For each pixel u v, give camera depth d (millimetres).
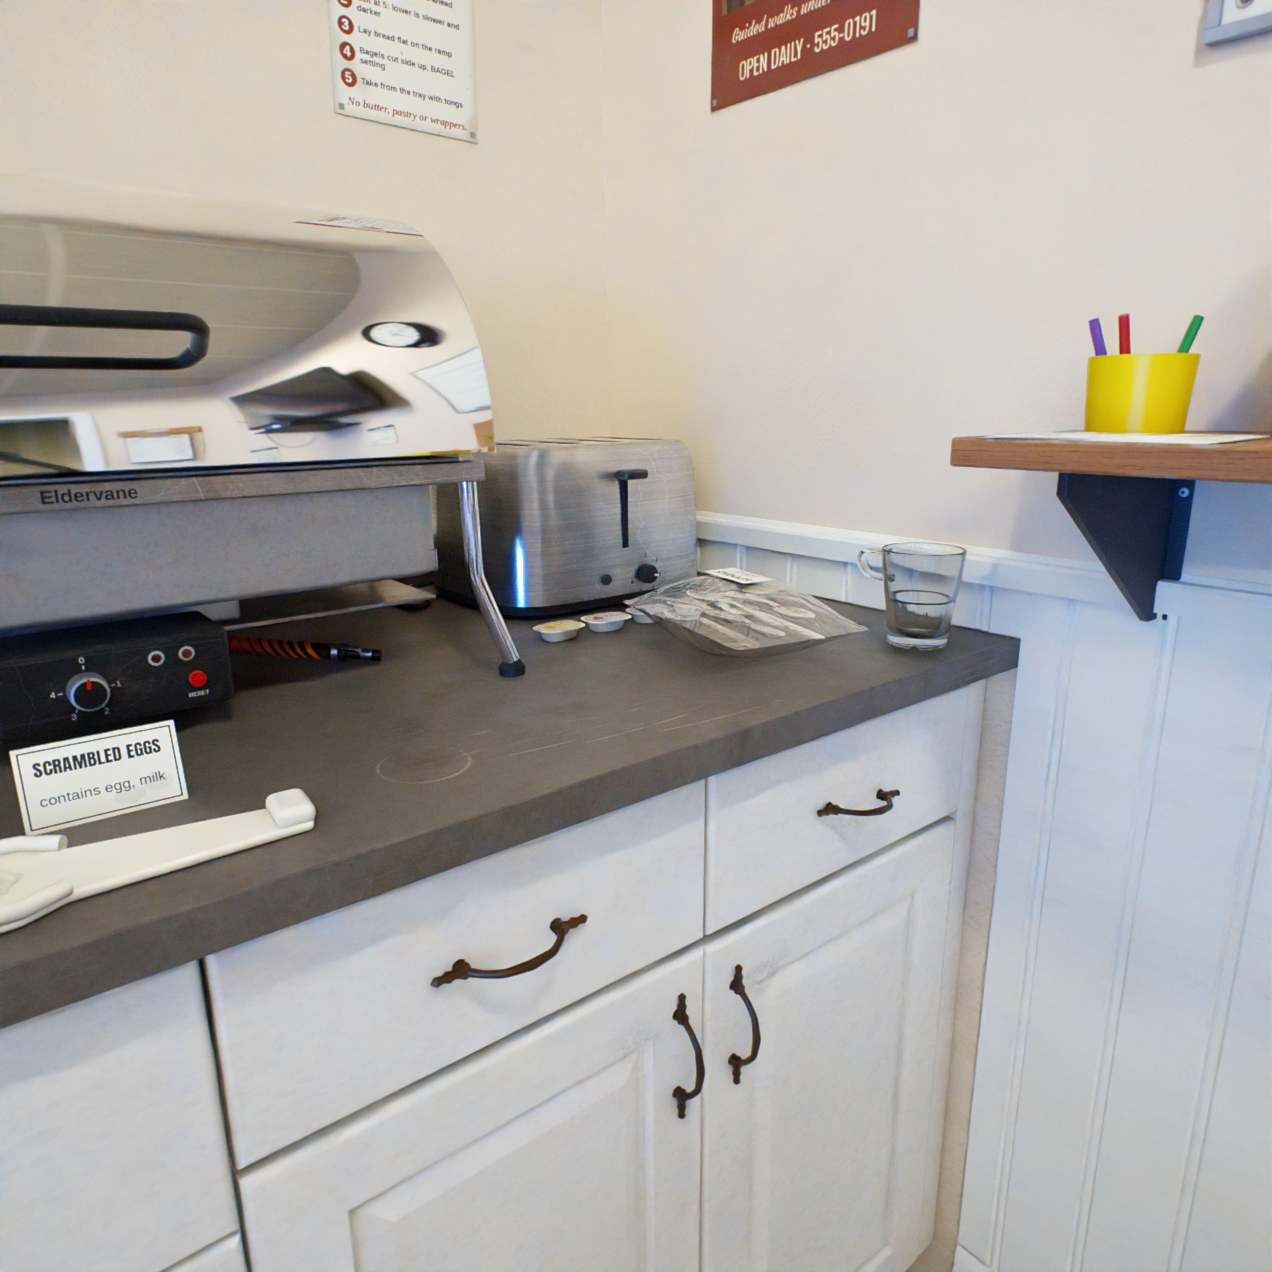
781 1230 904
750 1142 849
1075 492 667
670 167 1195
